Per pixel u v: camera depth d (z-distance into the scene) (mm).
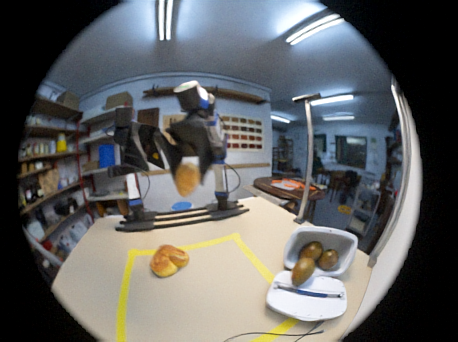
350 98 855
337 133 2713
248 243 443
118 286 160
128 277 214
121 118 208
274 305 137
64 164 652
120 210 1219
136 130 198
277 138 5611
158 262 281
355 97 766
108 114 975
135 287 188
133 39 326
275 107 2780
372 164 1431
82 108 766
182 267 318
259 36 539
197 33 532
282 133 5666
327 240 260
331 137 3033
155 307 145
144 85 1173
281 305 132
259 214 677
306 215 1264
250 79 1567
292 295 152
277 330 75
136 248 364
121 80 948
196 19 319
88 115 755
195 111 246
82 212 1034
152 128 258
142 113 1282
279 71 1160
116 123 209
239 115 1779
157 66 991
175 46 687
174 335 72
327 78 822
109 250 294
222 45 764
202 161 216
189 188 205
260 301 182
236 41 680
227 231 536
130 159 217
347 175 1975
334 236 241
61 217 398
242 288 238
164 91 1232
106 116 1001
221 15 284
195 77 1400
